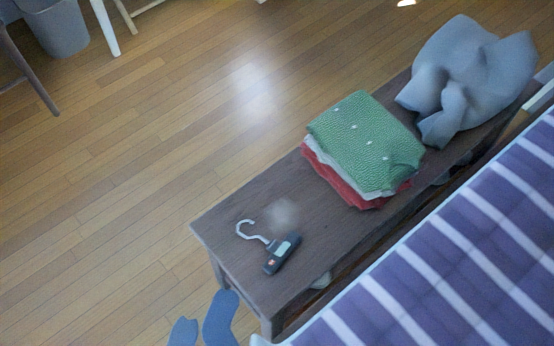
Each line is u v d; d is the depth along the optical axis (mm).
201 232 1224
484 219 1085
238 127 1947
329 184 1296
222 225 1234
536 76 2078
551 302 1001
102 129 1942
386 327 965
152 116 1976
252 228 1230
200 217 1246
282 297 1139
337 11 2295
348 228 1230
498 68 1457
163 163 1860
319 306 1158
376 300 993
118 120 1965
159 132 1935
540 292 1012
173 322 1552
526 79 1424
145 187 1806
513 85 1418
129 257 1665
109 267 1646
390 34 2216
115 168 1848
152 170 1844
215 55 2149
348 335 957
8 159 1869
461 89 1353
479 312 990
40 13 1901
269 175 1310
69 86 2057
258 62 2128
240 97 2026
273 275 1167
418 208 1761
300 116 1975
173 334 1529
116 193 1793
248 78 2080
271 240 1191
